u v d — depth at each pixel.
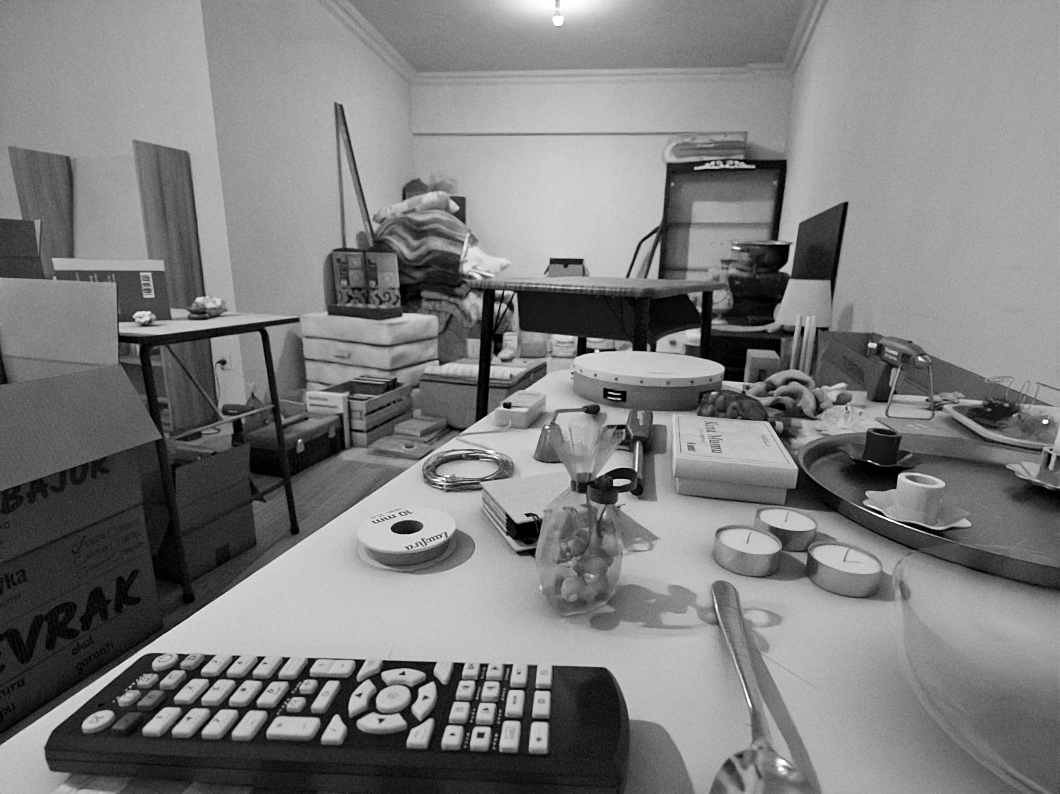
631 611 0.291
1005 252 1.067
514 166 5.465
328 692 0.203
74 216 3.047
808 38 4.042
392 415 2.974
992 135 1.166
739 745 0.211
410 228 4.122
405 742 0.182
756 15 3.858
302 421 2.567
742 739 0.214
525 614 0.286
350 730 0.188
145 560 1.344
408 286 4.524
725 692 0.237
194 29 2.626
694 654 0.260
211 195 2.821
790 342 2.127
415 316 3.449
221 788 0.188
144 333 1.315
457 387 3.004
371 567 0.326
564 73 5.068
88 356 1.257
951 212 1.329
